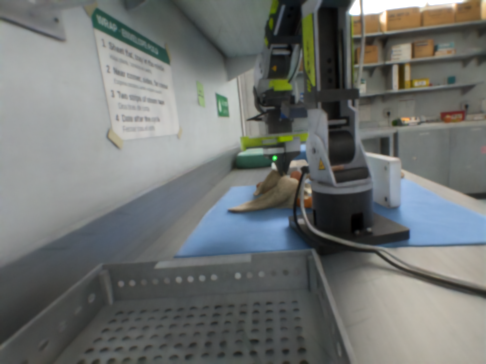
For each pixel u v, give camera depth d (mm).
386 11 3472
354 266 370
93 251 358
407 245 413
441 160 3371
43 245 288
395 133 3447
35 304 274
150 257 455
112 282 332
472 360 217
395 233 422
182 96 802
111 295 329
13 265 256
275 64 629
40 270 282
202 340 259
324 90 442
